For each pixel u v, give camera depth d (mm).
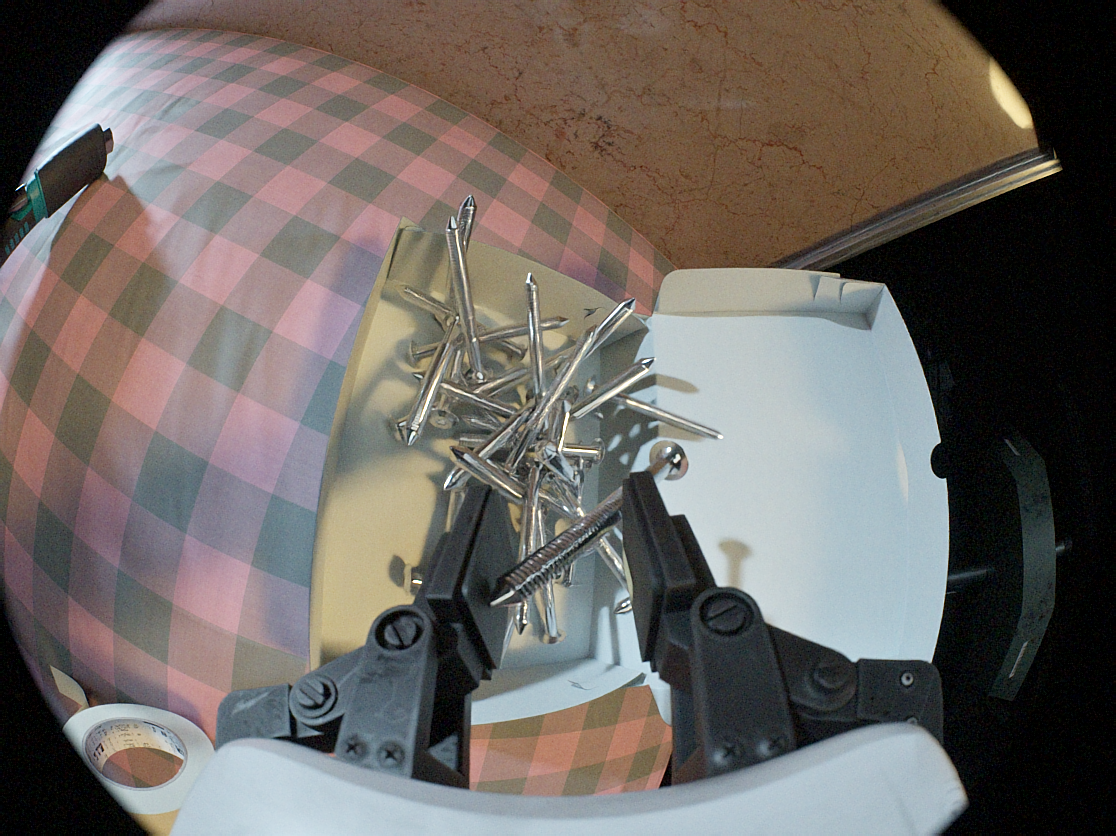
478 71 223
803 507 153
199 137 112
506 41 191
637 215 352
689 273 185
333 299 168
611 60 197
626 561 85
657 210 338
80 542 53
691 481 177
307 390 152
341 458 156
